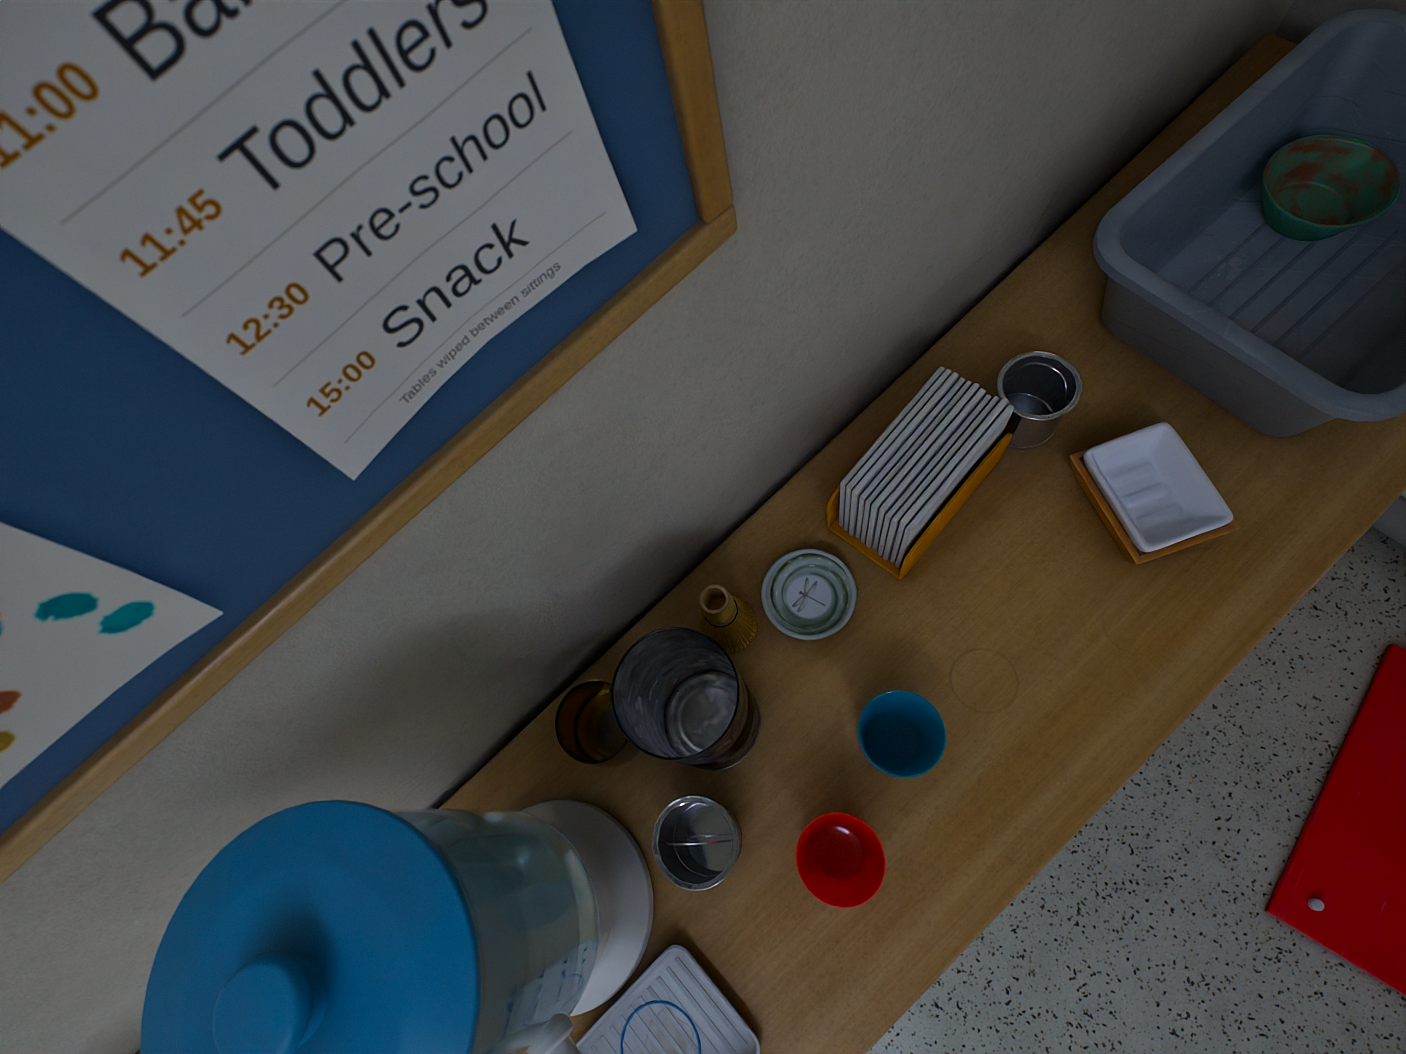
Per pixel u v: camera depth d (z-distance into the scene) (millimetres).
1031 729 688
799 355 654
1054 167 760
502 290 353
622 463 572
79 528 292
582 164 332
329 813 394
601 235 366
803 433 790
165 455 296
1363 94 760
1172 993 1204
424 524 458
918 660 728
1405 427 711
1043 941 1262
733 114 398
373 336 321
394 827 385
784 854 694
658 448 595
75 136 209
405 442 381
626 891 680
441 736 689
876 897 667
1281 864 1232
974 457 672
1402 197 782
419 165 283
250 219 255
